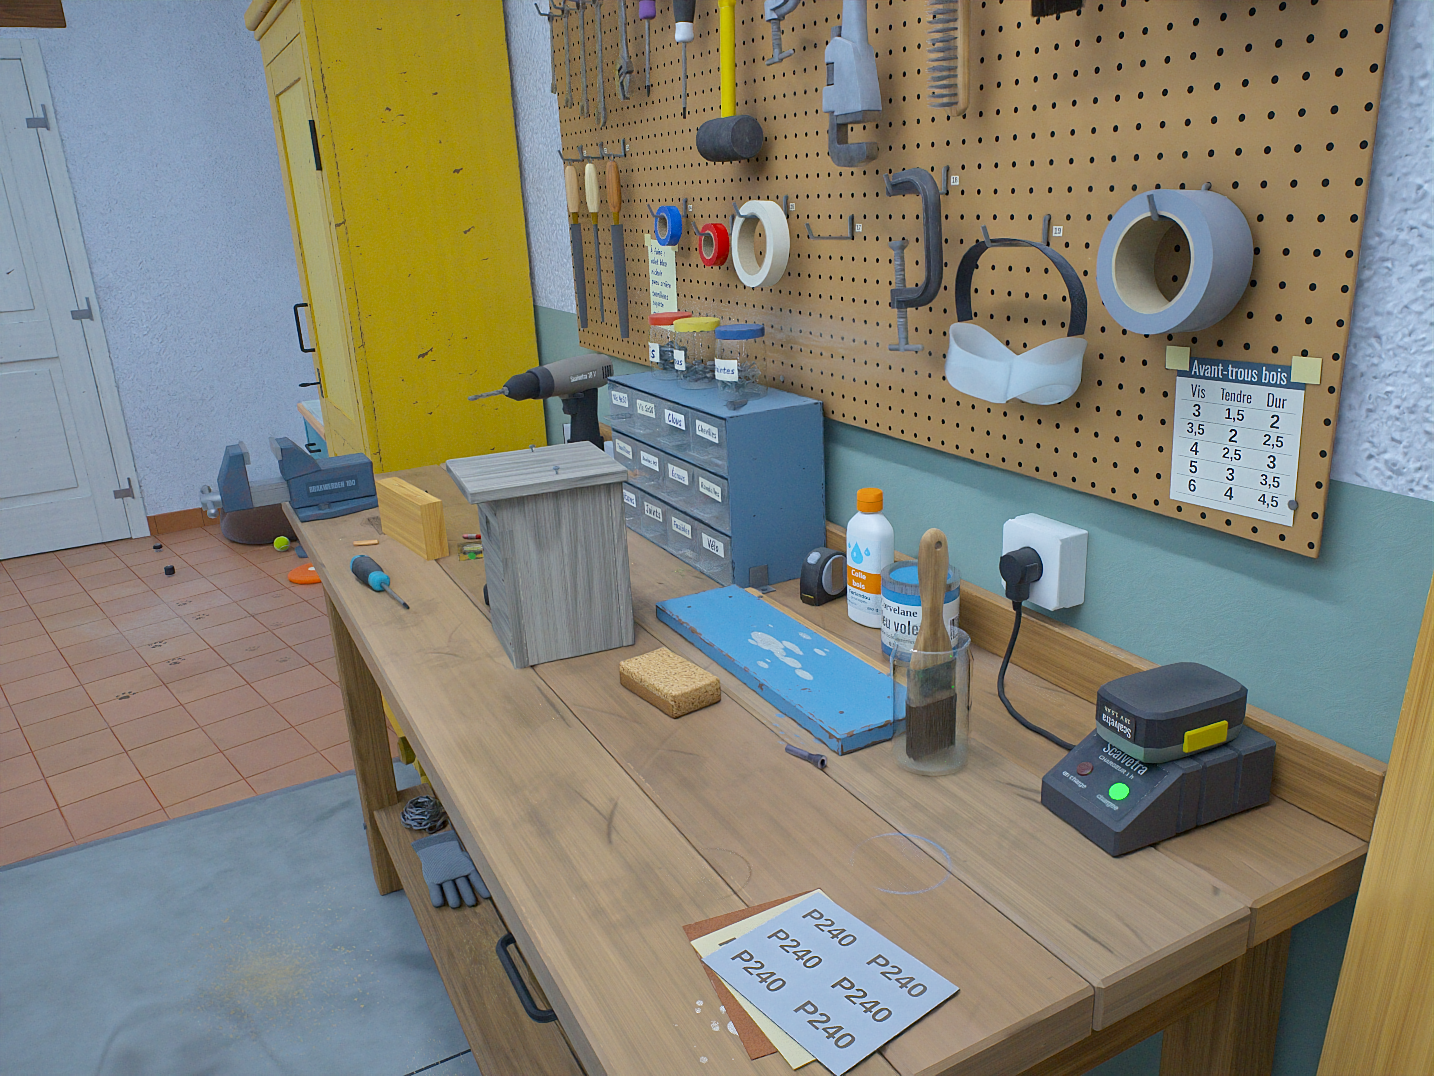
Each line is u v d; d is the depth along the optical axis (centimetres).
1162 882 82.8
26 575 453.1
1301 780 90.4
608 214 198.4
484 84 232.3
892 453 138.5
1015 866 85.7
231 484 184.9
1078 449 106.4
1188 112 88.6
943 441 124.8
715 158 147.3
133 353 478.2
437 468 221.5
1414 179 76.6
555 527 123.0
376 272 231.7
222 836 257.0
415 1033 193.1
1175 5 87.8
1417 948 80.0
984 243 105.1
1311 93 79.3
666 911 82.6
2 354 454.5
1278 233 83.7
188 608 405.5
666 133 171.7
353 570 158.0
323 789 275.2
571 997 74.4
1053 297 105.5
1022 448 113.4
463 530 179.5
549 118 222.5
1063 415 107.3
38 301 456.9
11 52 430.2
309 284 279.5
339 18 216.0
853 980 74.0
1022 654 118.7
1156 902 80.7
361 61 219.9
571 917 82.5
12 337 454.6
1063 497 113.1
